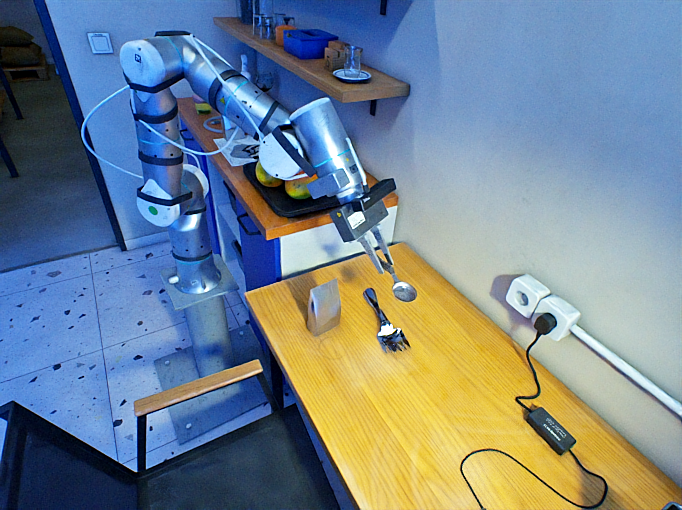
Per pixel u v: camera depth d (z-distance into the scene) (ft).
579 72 2.615
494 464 2.777
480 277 3.871
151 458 4.986
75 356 6.081
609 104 2.511
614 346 2.891
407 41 3.901
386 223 4.809
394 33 4.031
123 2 6.038
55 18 5.755
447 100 3.651
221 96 3.101
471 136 3.519
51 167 10.652
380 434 2.890
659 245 2.475
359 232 2.881
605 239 2.747
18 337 6.290
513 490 2.651
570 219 2.927
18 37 15.708
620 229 2.646
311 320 3.501
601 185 2.678
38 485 2.460
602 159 2.630
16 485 2.344
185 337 6.496
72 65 6.132
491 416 3.063
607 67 2.469
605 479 2.751
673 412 2.664
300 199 4.344
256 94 3.124
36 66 16.129
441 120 3.780
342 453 2.765
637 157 2.454
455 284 4.216
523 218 3.273
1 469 2.249
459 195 3.829
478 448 2.858
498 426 3.002
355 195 2.884
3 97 11.889
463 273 4.065
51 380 5.741
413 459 2.765
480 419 3.037
